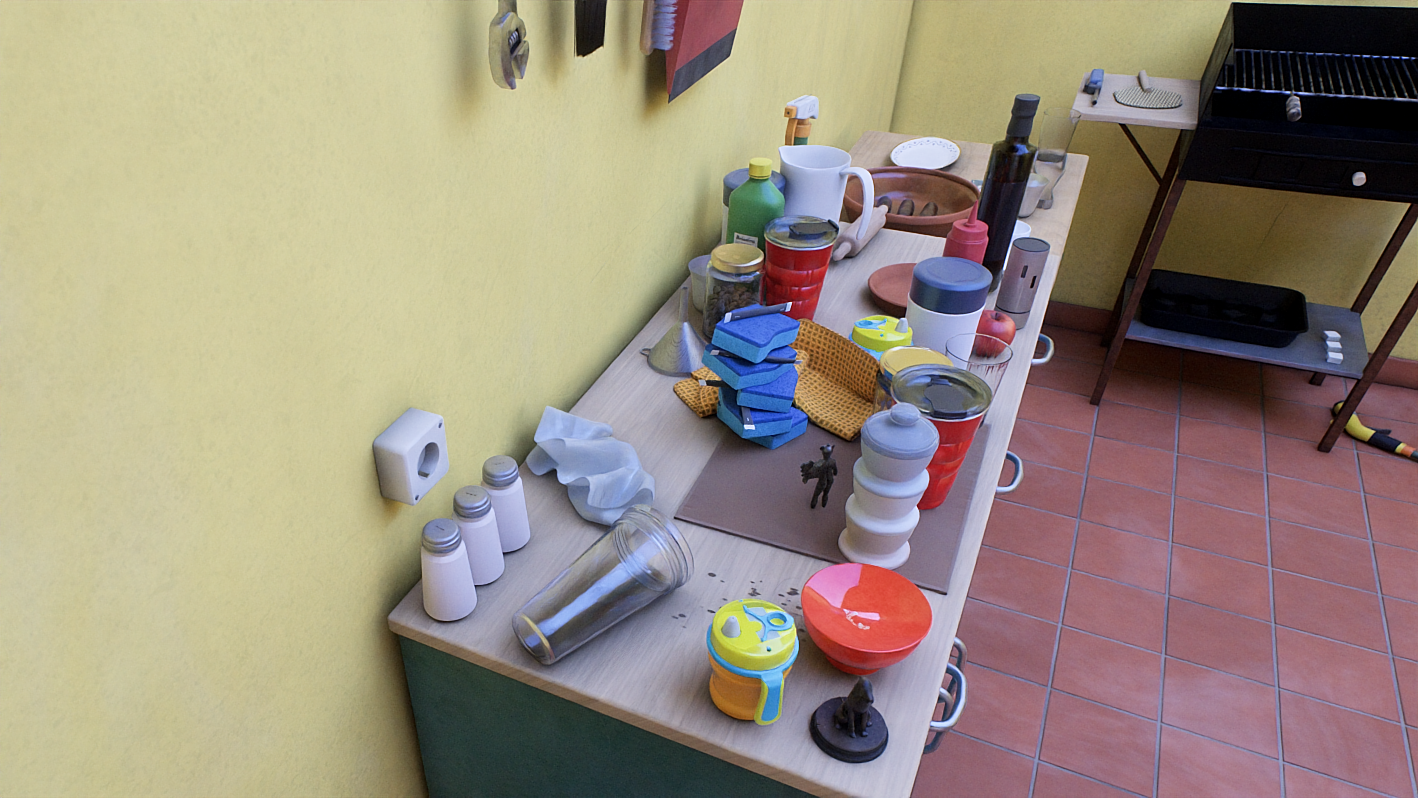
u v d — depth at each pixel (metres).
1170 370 2.889
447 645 1.018
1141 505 2.425
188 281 0.691
